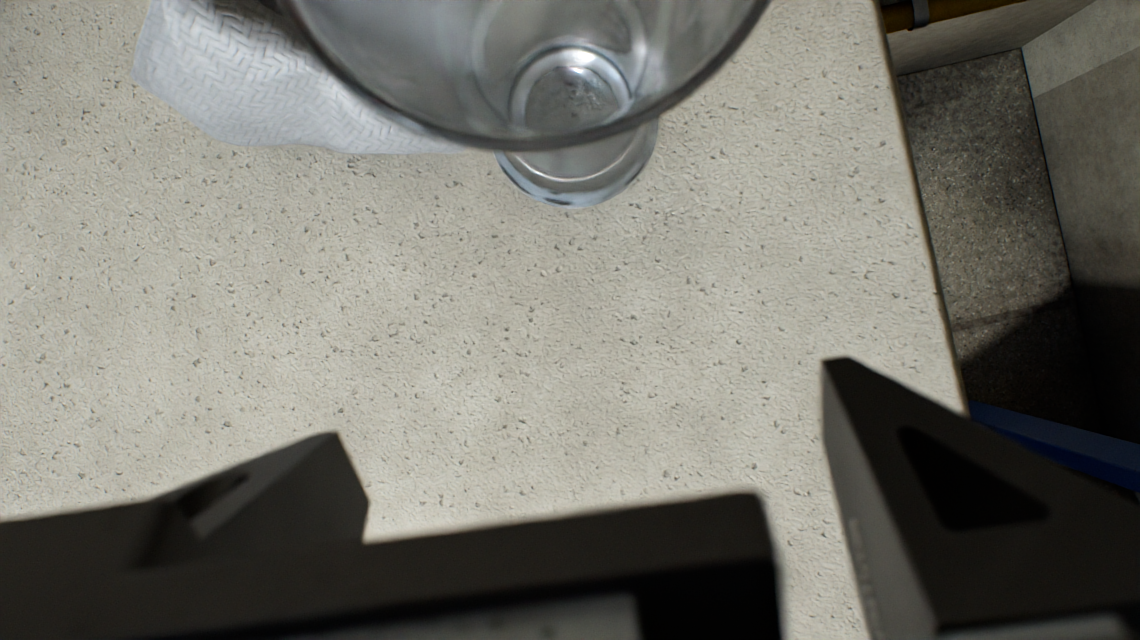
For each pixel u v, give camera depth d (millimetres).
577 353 305
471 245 306
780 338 301
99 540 80
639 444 304
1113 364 1260
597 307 304
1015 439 1125
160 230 311
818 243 300
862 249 300
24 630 73
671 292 303
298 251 308
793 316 301
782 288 301
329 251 308
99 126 311
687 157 302
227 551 92
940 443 106
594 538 70
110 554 79
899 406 112
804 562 303
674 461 304
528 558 70
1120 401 1264
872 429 110
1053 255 1322
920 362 299
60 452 314
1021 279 1324
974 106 1322
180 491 109
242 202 309
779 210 301
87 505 314
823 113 299
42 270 313
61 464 314
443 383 307
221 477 113
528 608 69
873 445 107
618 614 67
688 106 301
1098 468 936
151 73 262
